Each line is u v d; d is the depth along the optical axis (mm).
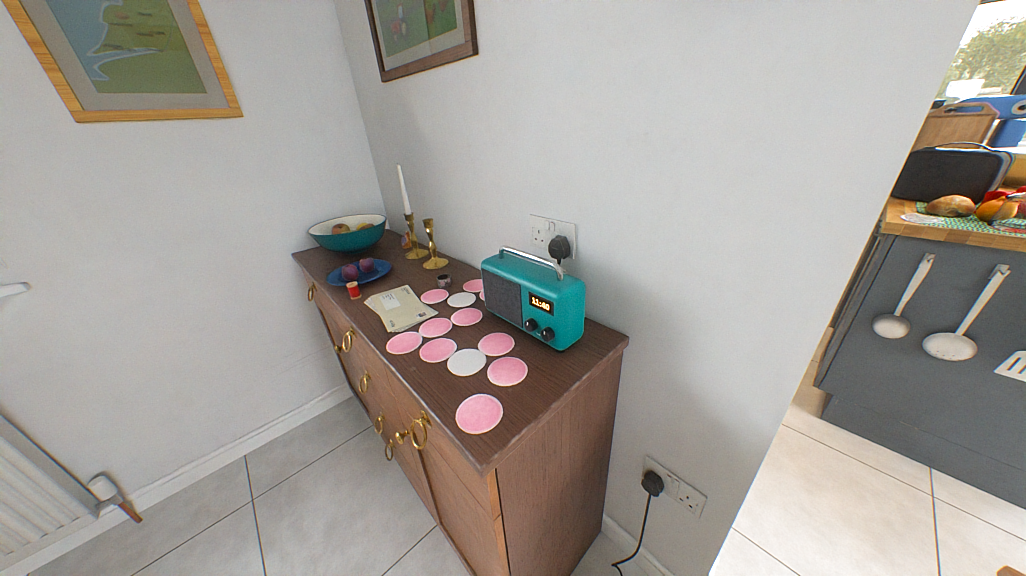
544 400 551
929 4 307
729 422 615
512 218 873
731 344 560
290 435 1499
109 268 1001
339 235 1132
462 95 846
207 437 1315
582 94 599
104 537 1150
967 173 1106
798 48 380
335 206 1391
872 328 1188
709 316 571
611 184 621
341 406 1641
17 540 969
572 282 610
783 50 389
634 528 965
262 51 1094
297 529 1140
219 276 1191
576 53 580
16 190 849
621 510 982
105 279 1002
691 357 626
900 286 1098
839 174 392
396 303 869
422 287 964
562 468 683
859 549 1000
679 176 526
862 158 373
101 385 1063
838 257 419
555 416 586
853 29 345
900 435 1237
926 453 1199
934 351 1070
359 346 935
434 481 860
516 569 672
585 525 934
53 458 1036
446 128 949
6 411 943
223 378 1293
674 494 779
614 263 681
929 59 318
